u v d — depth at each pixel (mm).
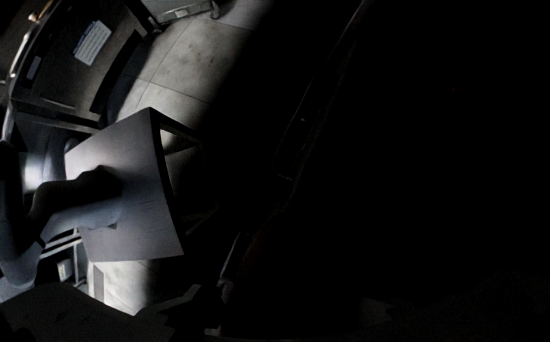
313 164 243
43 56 264
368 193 248
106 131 393
